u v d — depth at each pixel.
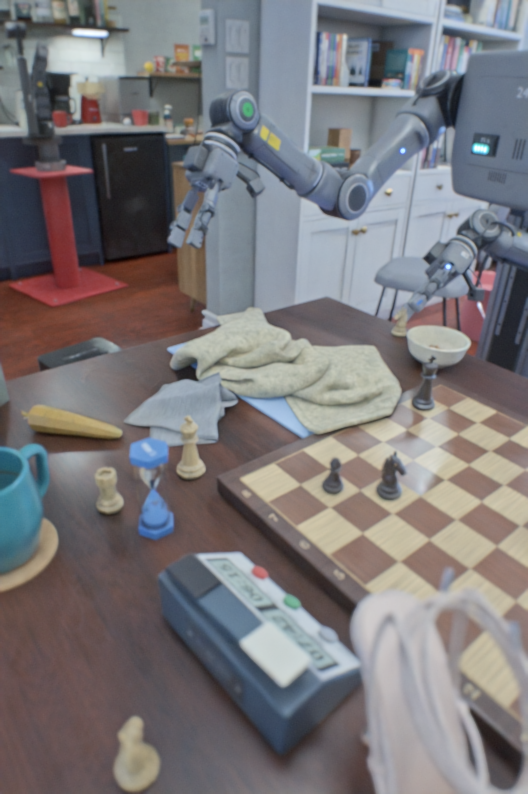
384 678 0.292
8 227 3.317
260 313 0.993
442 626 0.422
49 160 2.971
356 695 0.392
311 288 2.563
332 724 0.373
